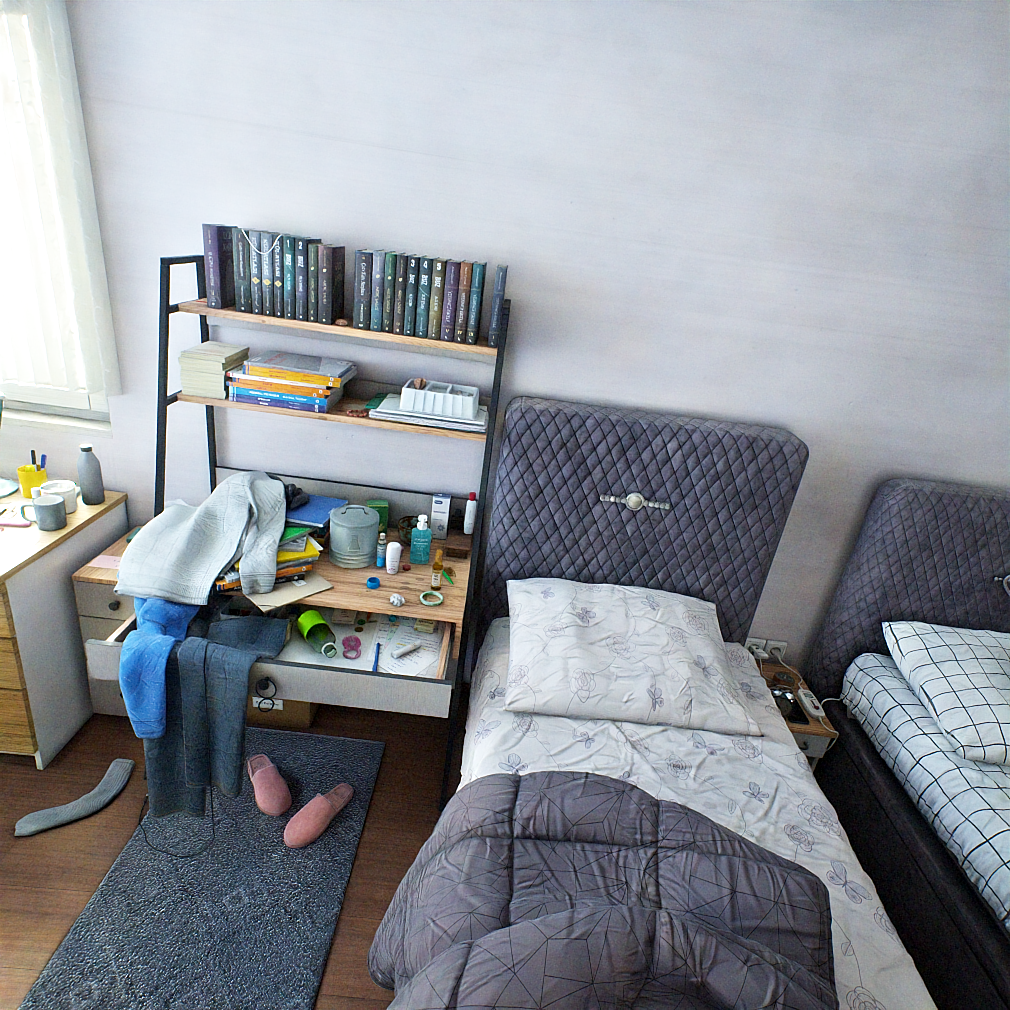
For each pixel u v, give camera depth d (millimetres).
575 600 2029
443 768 2316
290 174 1938
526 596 2061
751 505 2096
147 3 1787
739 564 2184
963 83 1810
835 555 2396
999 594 2219
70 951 1645
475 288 1871
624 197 1938
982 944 1606
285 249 1841
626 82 1824
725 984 1060
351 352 2143
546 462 2057
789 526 2354
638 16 1765
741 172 1905
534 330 2099
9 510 2118
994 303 2033
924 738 1931
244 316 1911
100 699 2261
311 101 1863
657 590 2150
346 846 1986
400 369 2161
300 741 2338
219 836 1966
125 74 1853
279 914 1780
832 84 1816
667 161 1898
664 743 1736
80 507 2210
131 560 1800
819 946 1165
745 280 2022
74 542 2107
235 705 1702
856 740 2202
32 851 1870
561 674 1796
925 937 1789
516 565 2207
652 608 2051
